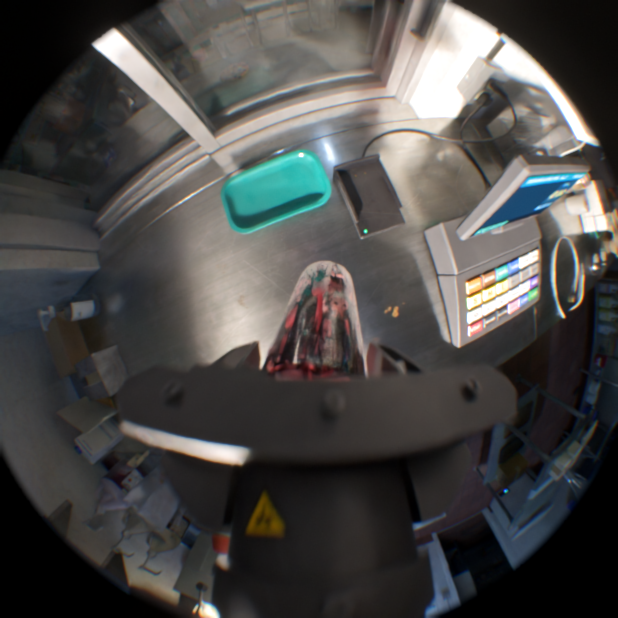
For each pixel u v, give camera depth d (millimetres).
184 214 391
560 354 1168
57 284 337
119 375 430
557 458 412
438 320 378
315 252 381
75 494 274
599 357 810
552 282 330
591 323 1048
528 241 268
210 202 383
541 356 1202
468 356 381
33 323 375
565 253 309
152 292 421
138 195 393
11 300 198
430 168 336
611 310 631
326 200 354
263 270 393
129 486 451
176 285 413
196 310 416
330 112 336
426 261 365
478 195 332
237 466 57
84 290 447
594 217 207
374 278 379
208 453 55
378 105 322
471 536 1673
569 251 305
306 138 350
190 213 390
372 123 332
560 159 88
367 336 394
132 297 429
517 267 288
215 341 421
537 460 1351
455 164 327
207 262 400
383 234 366
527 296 309
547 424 1274
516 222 239
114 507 341
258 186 369
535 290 304
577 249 296
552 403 1238
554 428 1268
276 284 395
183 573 302
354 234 371
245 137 358
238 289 402
